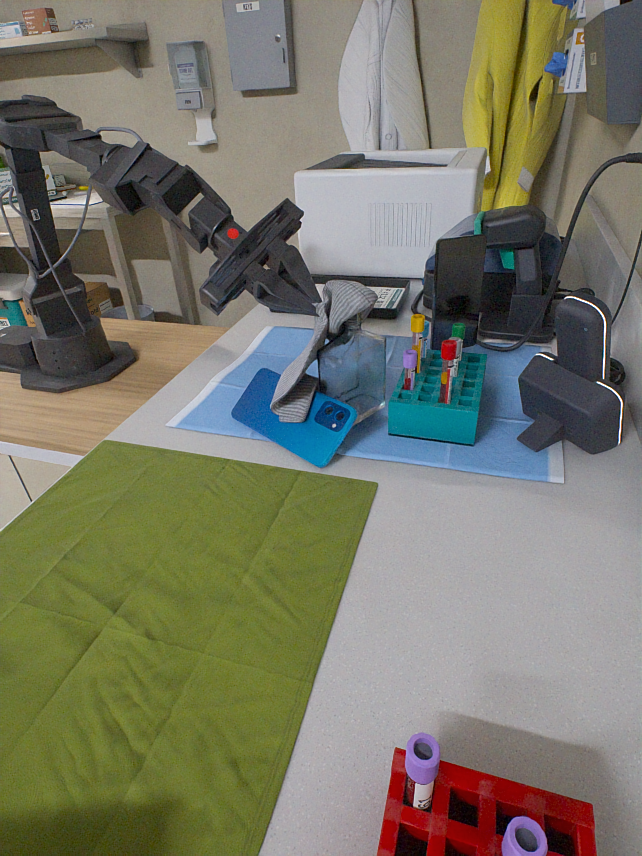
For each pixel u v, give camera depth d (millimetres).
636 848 271
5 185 2133
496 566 433
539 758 309
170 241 2438
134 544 477
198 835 286
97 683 365
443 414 560
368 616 399
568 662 359
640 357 599
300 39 1937
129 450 607
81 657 383
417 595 413
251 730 332
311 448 566
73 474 573
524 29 1673
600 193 1101
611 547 443
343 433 556
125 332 1136
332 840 281
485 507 493
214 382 728
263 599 417
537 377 550
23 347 975
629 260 778
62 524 506
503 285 856
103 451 608
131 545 476
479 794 257
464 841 241
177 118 2230
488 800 254
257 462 574
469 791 258
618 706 332
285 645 381
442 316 747
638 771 301
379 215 1015
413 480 532
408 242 1027
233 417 640
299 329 881
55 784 312
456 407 556
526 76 1637
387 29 1724
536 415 589
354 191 1006
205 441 615
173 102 2199
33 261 870
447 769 266
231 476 554
